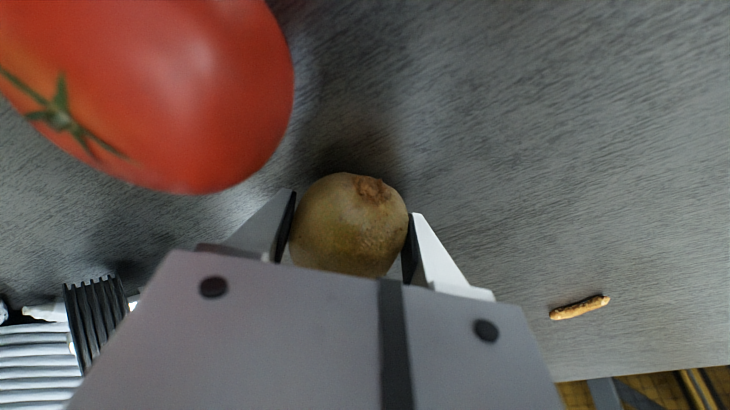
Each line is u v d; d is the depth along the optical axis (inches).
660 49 5.28
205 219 7.97
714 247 8.69
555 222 8.05
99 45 2.92
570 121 6.11
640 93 5.77
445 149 6.51
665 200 7.54
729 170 6.96
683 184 7.21
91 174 7.00
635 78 5.58
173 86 3.10
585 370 14.85
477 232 8.33
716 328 11.76
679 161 6.78
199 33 3.08
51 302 10.60
